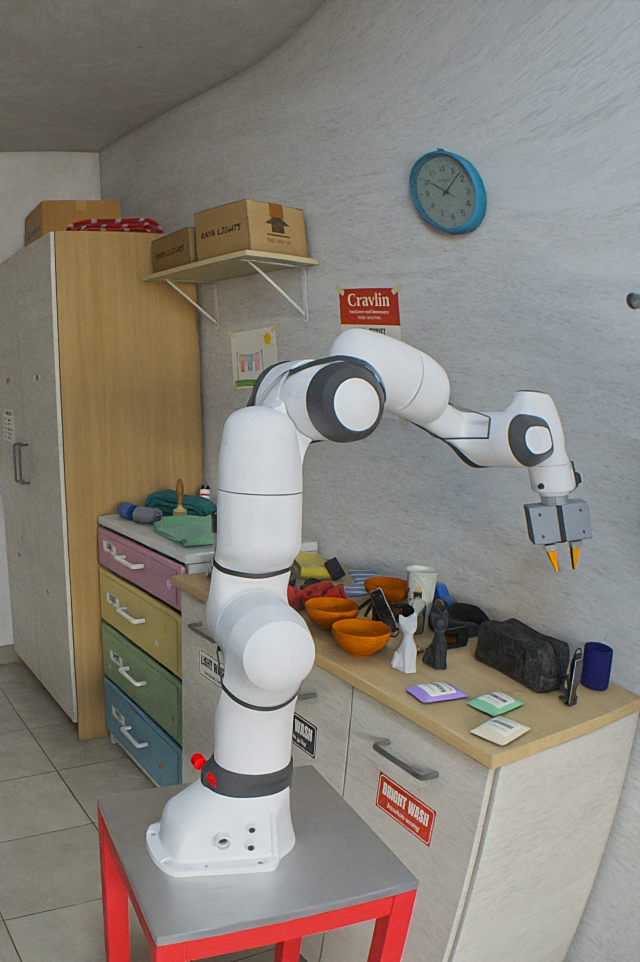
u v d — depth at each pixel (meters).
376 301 1.840
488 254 1.370
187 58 1.820
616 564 1.315
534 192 1.135
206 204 2.501
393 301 1.775
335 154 1.718
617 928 1.372
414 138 1.386
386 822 1.448
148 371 2.786
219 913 1.037
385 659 1.524
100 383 2.745
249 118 2.016
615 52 0.973
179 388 2.848
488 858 1.225
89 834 2.568
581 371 1.248
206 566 2.268
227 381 2.705
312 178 1.877
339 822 1.229
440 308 1.618
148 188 2.888
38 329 2.780
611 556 1.325
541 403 1.070
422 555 1.941
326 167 1.789
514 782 1.180
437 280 1.586
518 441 1.055
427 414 1.006
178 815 1.149
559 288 1.201
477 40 1.157
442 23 1.217
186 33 1.636
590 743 1.245
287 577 1.079
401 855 1.412
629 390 1.126
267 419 0.941
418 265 1.629
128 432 2.845
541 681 1.316
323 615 1.653
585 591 1.423
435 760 1.287
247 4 1.495
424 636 1.646
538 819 1.250
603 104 0.987
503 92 1.127
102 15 1.534
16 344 3.098
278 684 0.985
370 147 1.561
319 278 2.044
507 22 1.108
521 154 1.127
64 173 3.263
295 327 2.234
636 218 0.967
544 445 1.062
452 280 1.535
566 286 1.177
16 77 1.965
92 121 2.660
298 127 1.805
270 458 0.948
